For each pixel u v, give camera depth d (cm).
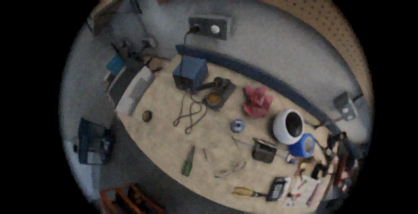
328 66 17.0
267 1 12.6
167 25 39.1
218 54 46.4
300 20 13.1
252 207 27.3
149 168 109.3
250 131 40.5
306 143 32.0
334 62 13.5
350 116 13.7
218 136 40.3
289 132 28.3
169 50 63.1
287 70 33.9
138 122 43.1
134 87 49.0
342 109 17.5
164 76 52.8
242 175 34.0
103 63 75.2
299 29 16.0
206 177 34.2
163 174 107.5
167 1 20.5
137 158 113.6
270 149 35.7
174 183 103.3
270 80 43.0
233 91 47.4
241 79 49.9
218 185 32.8
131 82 45.1
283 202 25.6
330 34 7.2
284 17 16.0
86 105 60.4
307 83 31.1
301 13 9.6
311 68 24.2
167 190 98.2
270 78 41.9
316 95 31.5
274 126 34.4
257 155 35.3
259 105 40.2
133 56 63.7
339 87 17.2
